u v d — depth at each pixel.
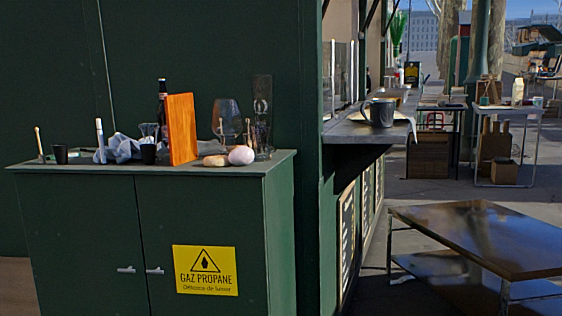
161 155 2.156
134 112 2.295
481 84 6.464
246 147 1.909
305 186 2.286
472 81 7.257
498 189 6.087
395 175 6.838
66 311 2.147
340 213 2.750
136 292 2.075
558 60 12.523
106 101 2.290
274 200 2.012
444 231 3.055
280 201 2.095
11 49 2.283
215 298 2.035
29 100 2.343
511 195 5.832
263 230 1.922
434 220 3.253
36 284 2.126
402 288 3.609
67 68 2.275
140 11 2.160
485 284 3.178
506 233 3.006
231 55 2.165
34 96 2.334
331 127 2.488
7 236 2.573
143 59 2.219
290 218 2.263
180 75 2.218
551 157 7.779
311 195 2.294
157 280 2.045
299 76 2.154
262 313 2.027
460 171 7.003
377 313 3.272
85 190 1.969
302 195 2.307
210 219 1.937
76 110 2.328
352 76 3.621
